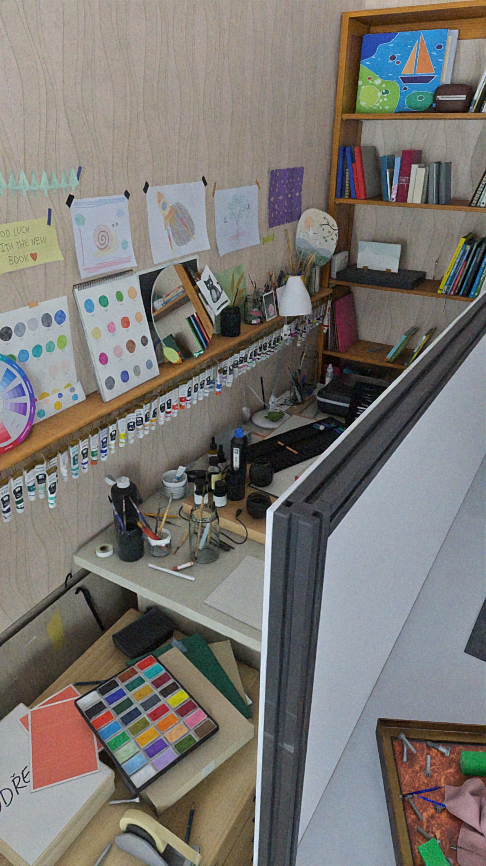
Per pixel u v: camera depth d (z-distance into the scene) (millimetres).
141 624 1682
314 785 973
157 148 1620
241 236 2109
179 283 1821
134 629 1665
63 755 1310
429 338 2807
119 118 1473
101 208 1491
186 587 1577
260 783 695
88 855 1194
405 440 914
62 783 1255
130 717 1326
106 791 1279
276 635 575
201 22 1652
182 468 1977
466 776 1067
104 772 1277
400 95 2470
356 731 1167
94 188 1457
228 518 1792
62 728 1369
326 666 835
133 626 1671
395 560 1103
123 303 1606
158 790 1203
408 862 935
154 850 1146
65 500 1642
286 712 614
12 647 1552
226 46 1776
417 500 1147
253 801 1362
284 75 2107
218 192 1925
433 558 1603
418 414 755
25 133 1252
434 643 1370
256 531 1736
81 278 1475
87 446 1485
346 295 2963
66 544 1691
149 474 1974
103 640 1697
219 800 1294
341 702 995
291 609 562
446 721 1189
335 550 723
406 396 762
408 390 780
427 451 1107
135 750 1254
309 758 889
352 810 1031
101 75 1391
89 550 1713
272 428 2415
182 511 1892
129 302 1625
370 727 1176
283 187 2290
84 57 1336
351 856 966
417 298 2916
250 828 1396
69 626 1726
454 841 969
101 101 1410
